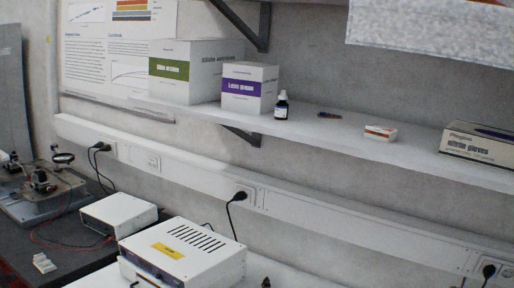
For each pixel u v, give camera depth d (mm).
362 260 1257
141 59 1523
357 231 1145
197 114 1022
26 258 1269
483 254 937
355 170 1173
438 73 947
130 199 1635
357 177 1176
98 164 1953
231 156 1423
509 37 562
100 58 1675
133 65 1561
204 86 1094
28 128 2367
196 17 1312
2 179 1640
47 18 1793
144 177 1755
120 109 1683
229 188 1372
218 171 1378
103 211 1515
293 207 1247
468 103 928
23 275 1169
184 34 1365
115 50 1599
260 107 1002
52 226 1512
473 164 746
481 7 574
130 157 1640
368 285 1275
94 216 1472
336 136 874
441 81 950
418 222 1070
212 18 1277
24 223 1452
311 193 1233
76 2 1673
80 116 1917
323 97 1155
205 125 1445
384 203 1152
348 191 1208
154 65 1110
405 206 1116
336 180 1220
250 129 943
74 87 1869
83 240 1444
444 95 957
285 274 1386
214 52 1078
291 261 1431
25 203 1597
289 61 1176
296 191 1243
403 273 1184
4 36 1878
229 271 1239
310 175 1266
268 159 1337
